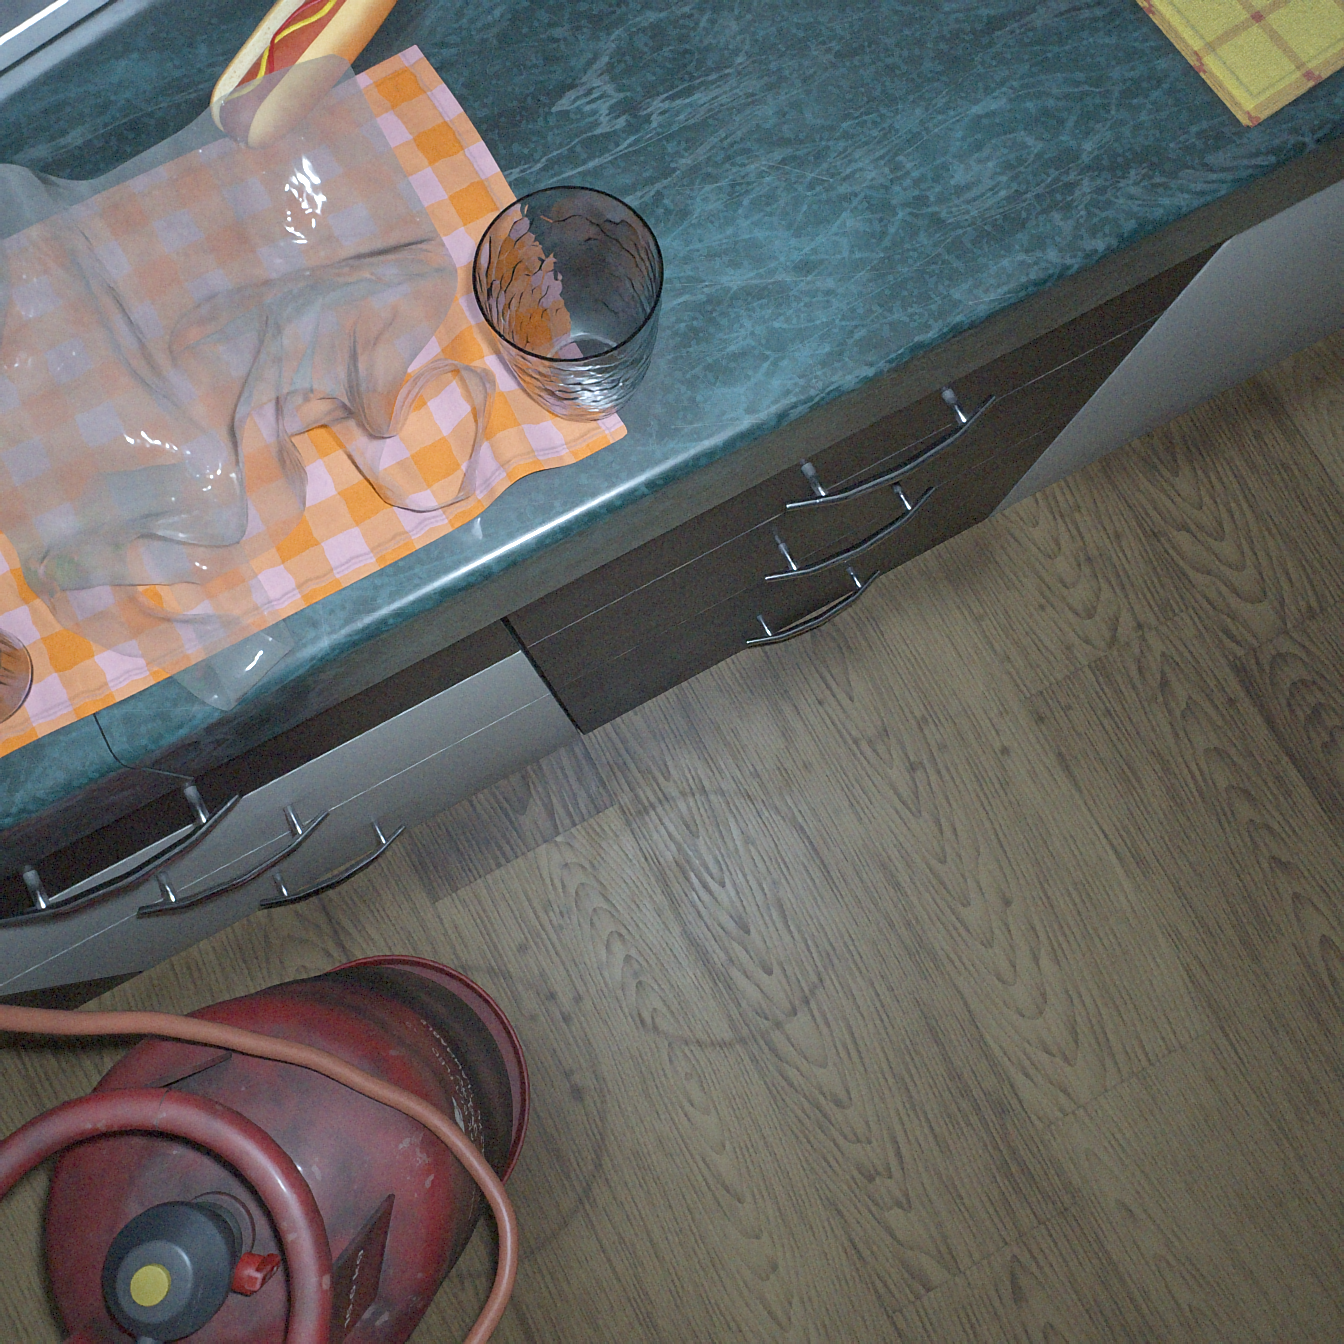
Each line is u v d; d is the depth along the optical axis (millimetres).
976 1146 1295
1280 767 1373
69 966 1057
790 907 1342
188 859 907
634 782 1367
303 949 1331
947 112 624
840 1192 1286
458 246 608
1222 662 1396
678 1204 1283
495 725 1037
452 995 1187
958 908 1342
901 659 1395
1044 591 1411
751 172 617
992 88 627
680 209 613
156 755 574
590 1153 1292
